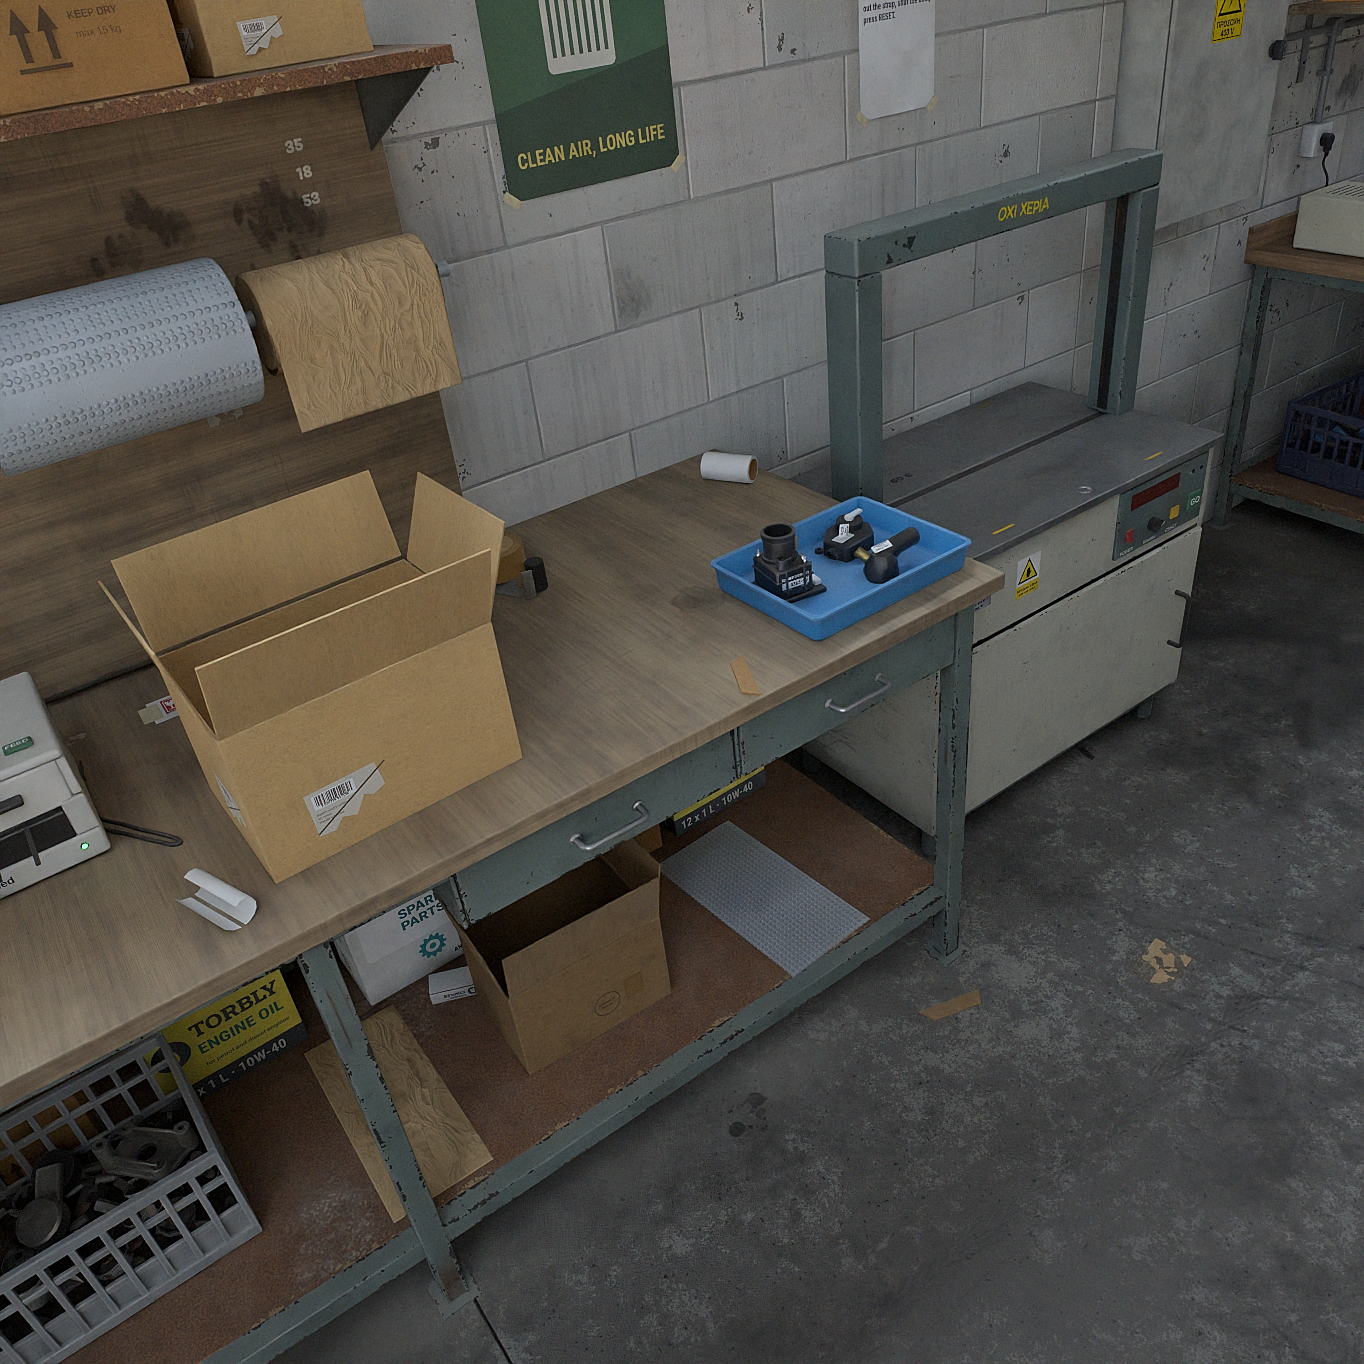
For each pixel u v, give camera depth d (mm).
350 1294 1686
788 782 2571
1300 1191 1844
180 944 1320
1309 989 2174
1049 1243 1819
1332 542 3578
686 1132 2060
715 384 2346
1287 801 2616
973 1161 1953
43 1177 1743
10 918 1389
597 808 1565
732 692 1636
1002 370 2853
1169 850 2525
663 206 2108
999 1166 1940
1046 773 2790
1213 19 2569
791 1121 2057
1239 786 2676
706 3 1989
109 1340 1653
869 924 2187
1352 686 2950
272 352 1546
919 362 2668
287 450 1833
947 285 2619
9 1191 1791
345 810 1411
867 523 1964
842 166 2305
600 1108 1903
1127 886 2449
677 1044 1997
